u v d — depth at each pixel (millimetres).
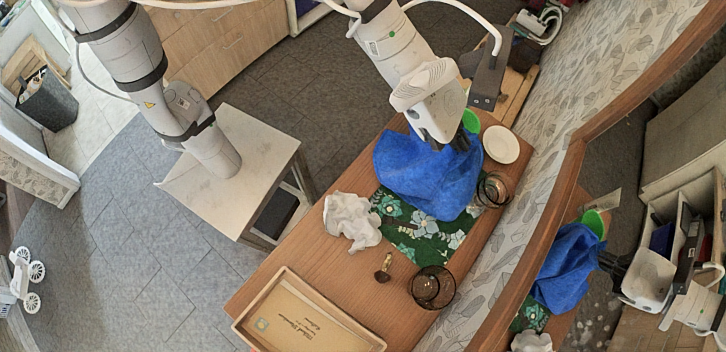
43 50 1460
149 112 402
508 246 482
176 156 1570
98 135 1610
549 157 563
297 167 892
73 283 1207
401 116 722
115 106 1707
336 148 1622
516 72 1333
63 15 2295
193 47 1313
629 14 428
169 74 1290
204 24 1274
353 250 571
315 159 1592
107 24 229
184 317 1227
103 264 1285
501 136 701
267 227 1192
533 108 1023
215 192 733
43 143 1551
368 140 1649
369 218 562
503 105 1242
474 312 418
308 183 1102
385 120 1704
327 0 262
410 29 319
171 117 434
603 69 489
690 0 171
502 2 2289
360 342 510
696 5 156
